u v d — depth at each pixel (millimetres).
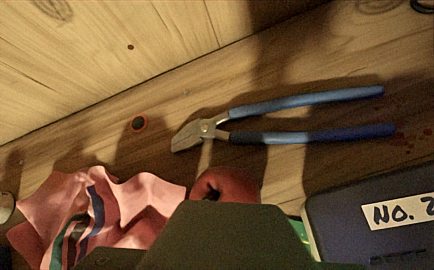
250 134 239
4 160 356
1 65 240
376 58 241
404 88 225
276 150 242
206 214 54
